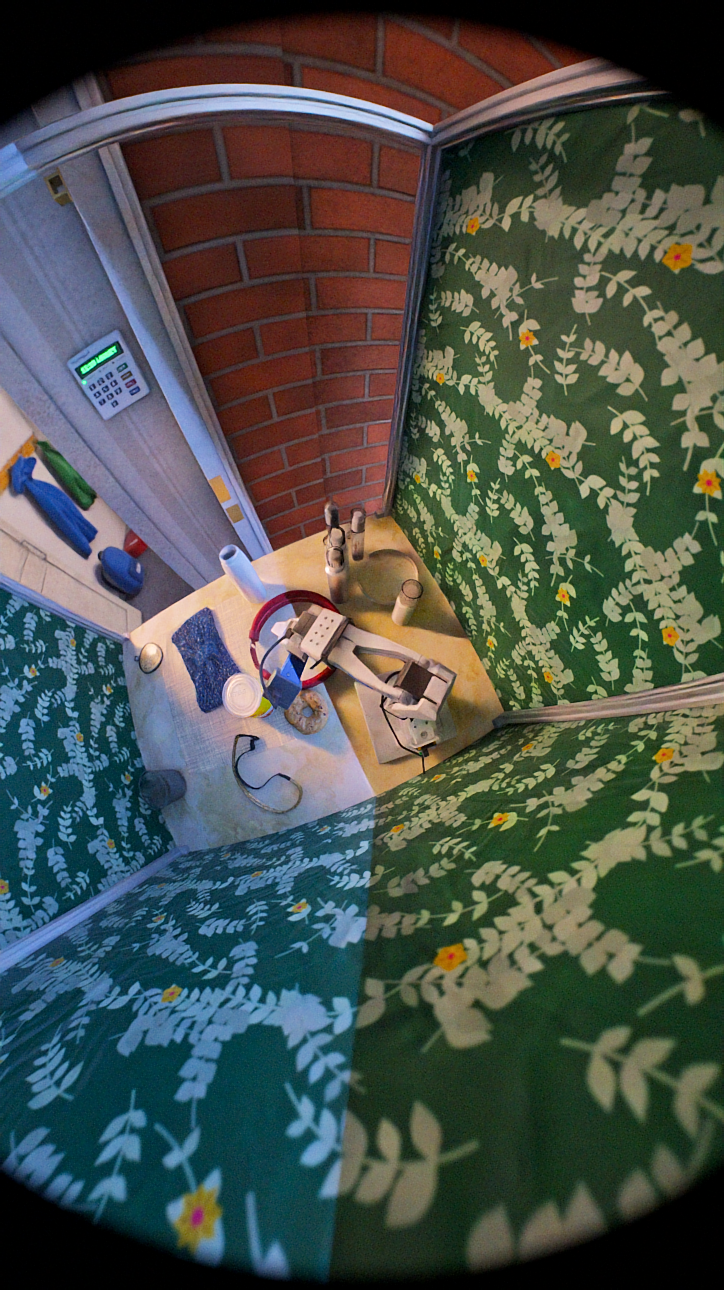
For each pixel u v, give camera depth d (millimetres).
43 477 570
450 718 482
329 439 510
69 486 788
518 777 246
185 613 549
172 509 591
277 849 332
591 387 87
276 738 479
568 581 239
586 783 150
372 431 528
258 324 182
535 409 153
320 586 569
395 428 371
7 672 152
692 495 63
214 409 305
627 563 152
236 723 484
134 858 261
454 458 316
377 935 106
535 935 57
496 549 343
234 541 873
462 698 508
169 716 480
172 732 471
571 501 185
